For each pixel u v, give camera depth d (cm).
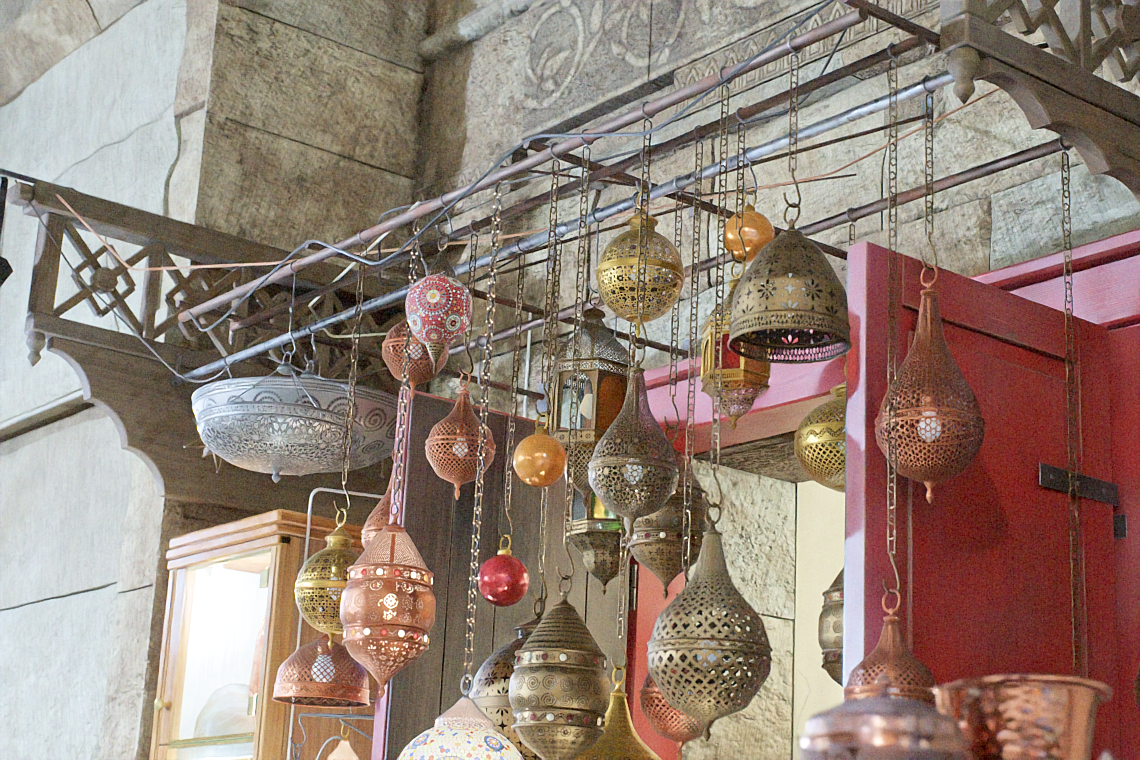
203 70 540.1
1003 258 386.4
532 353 508.7
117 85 589.3
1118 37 313.8
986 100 400.3
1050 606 316.7
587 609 419.3
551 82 525.6
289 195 543.1
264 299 518.0
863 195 423.0
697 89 306.8
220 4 540.7
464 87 563.7
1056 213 378.1
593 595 421.1
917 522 300.0
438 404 404.4
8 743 547.3
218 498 497.4
